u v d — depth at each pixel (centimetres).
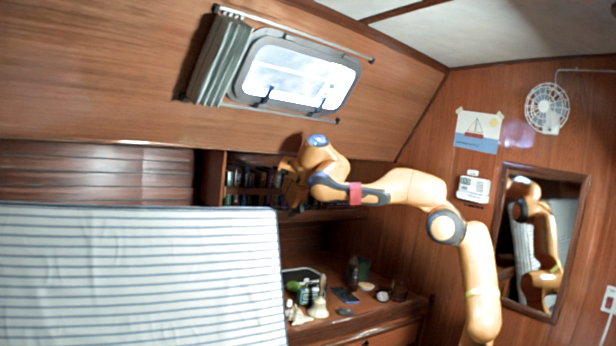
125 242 81.4
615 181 99.4
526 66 128.0
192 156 164.4
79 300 71.8
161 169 154.8
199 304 87.9
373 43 124.2
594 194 105.3
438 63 150.5
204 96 94.1
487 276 103.7
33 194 117.2
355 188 114.1
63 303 69.5
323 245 217.5
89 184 133.0
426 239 163.9
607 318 96.0
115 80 82.2
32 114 72.3
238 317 92.7
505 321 128.2
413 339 153.6
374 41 123.8
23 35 60.8
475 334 98.1
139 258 82.2
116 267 78.6
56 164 123.9
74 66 72.9
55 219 73.4
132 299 78.8
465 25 105.8
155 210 88.1
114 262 78.7
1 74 62.0
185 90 97.7
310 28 106.8
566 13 81.3
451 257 152.3
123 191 143.2
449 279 152.0
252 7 92.7
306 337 117.5
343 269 189.6
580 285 106.0
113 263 78.5
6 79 63.4
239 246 97.8
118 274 78.4
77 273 73.2
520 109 130.3
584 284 104.9
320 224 215.6
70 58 71.2
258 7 93.6
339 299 152.1
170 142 105.7
